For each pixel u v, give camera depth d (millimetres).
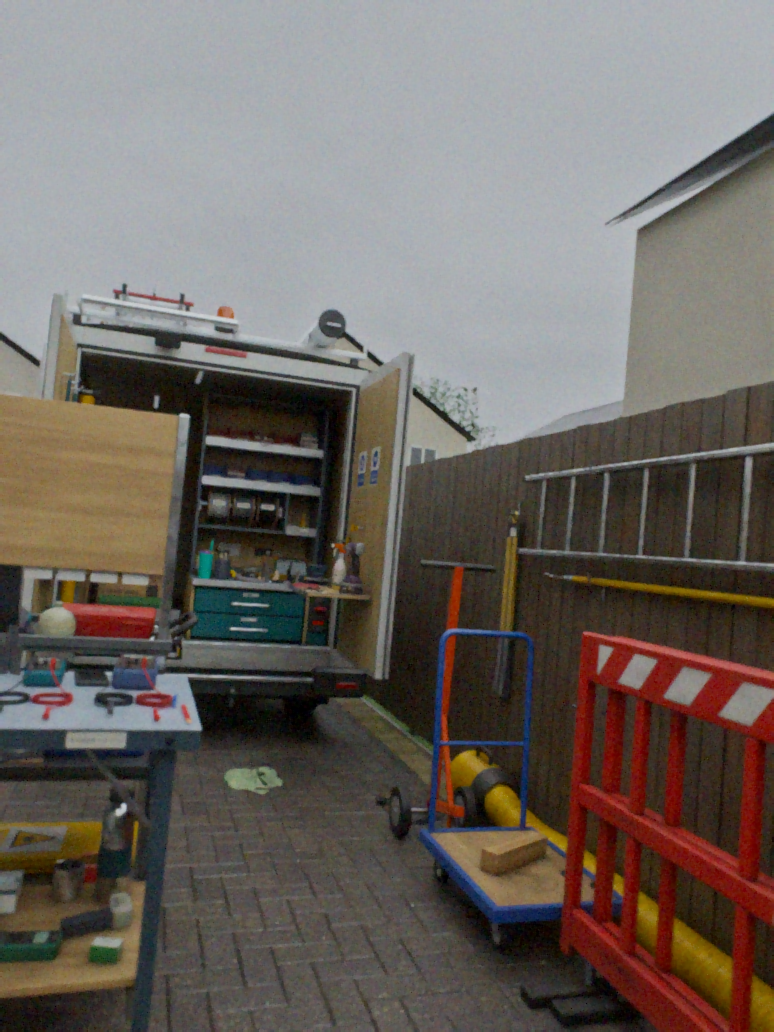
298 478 5391
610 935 2173
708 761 2482
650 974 1986
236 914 2527
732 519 2479
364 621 4038
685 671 1938
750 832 1703
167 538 2267
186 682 2104
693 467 2578
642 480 2956
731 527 2480
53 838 2454
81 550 2201
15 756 2288
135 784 3716
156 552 2260
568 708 3293
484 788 3436
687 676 1929
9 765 2132
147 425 2256
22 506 2157
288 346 4898
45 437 2177
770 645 2286
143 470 2252
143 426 2253
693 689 1905
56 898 1945
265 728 4996
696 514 2642
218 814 3402
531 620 3671
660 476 2848
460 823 3388
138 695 1832
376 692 5854
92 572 2222
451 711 4472
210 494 5019
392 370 4011
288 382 4643
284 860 2980
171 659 4409
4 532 2144
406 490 5623
